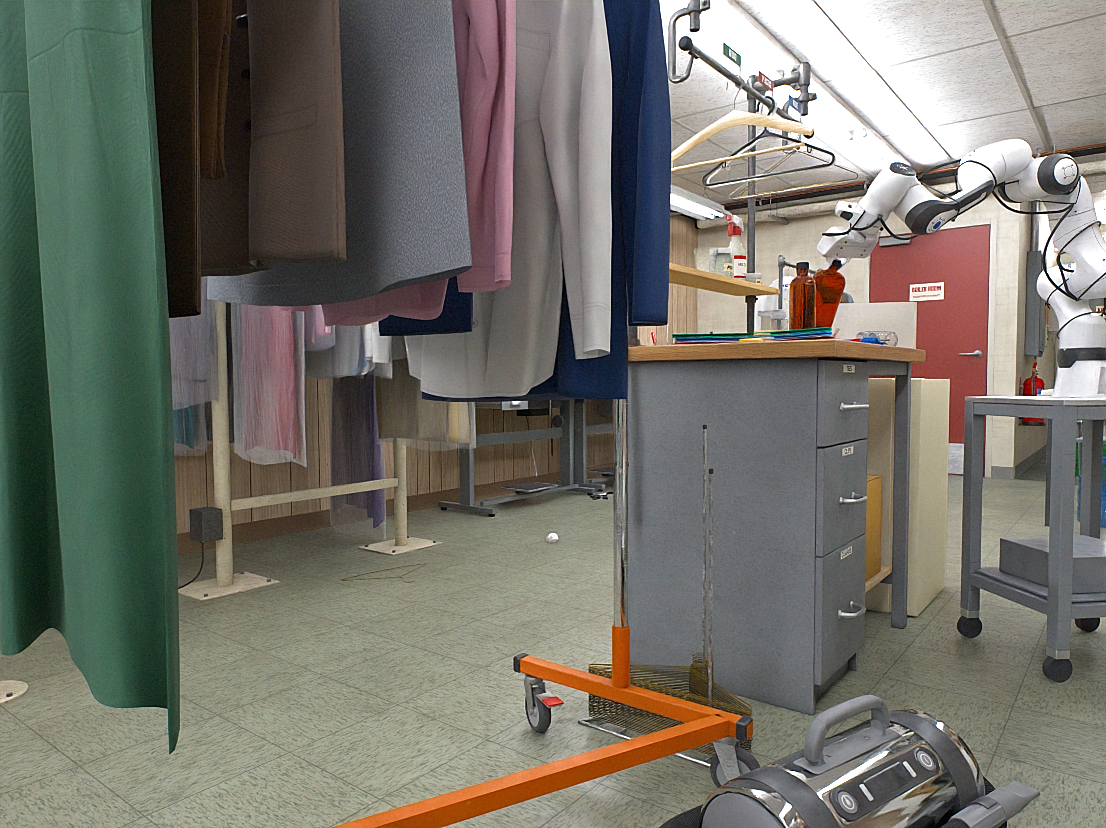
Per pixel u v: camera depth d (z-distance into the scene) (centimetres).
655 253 112.6
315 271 99.6
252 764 160.1
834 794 101.9
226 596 285.8
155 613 67.5
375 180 91.1
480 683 202.3
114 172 66.5
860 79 420.4
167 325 65.9
